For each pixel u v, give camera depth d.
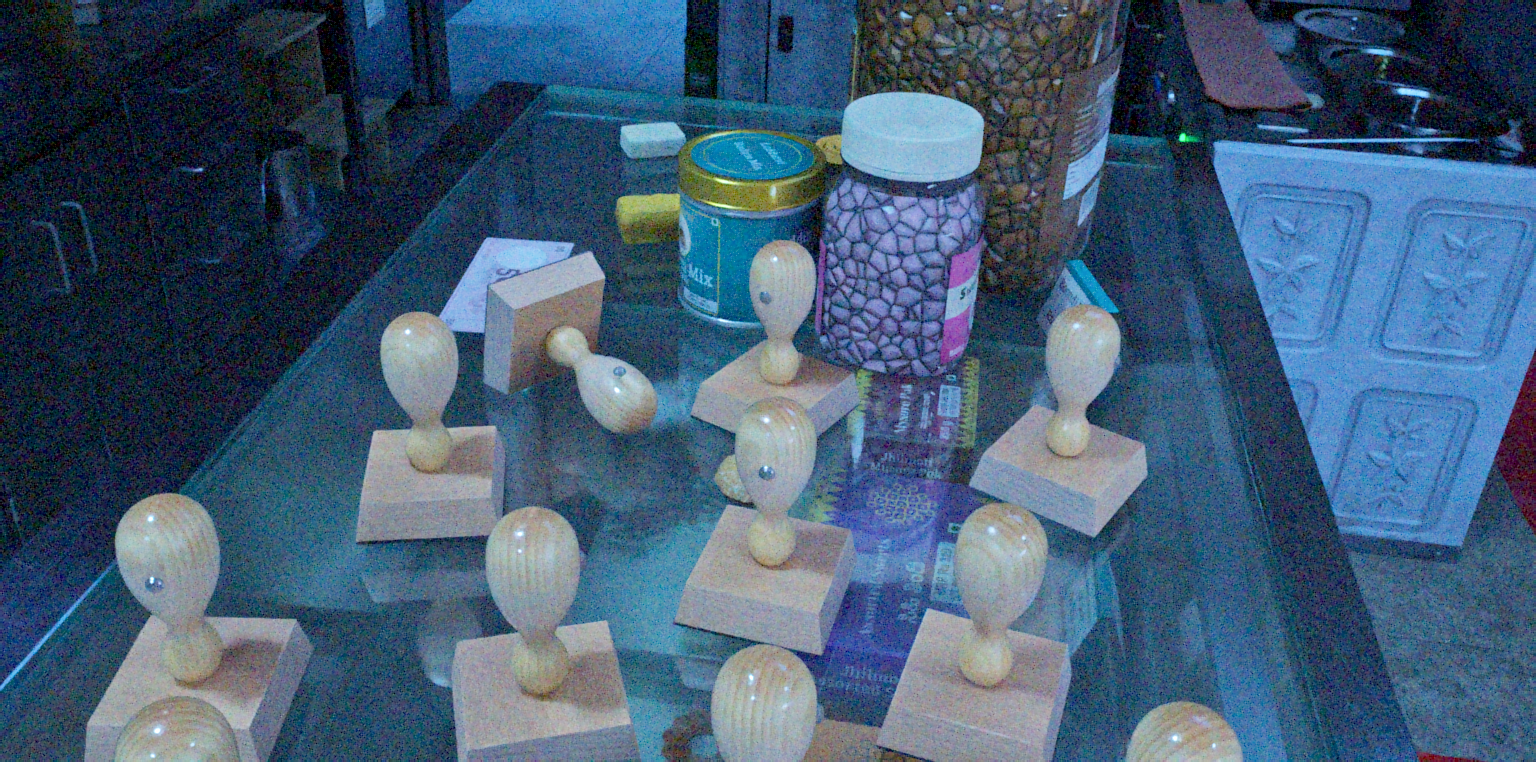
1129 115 3.441
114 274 2.582
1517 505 2.967
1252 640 0.669
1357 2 3.212
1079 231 0.939
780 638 0.610
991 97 0.849
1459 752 2.328
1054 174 0.877
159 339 2.757
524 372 0.788
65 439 2.487
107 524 0.673
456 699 0.565
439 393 0.654
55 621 0.612
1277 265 2.522
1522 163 2.410
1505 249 2.449
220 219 2.942
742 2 4.049
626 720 0.541
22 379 2.350
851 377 0.780
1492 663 2.525
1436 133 2.470
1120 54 0.907
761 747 0.448
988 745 0.545
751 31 4.089
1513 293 2.488
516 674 0.545
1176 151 1.168
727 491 0.700
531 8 5.938
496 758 0.530
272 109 3.863
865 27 0.879
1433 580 2.731
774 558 0.621
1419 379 2.590
